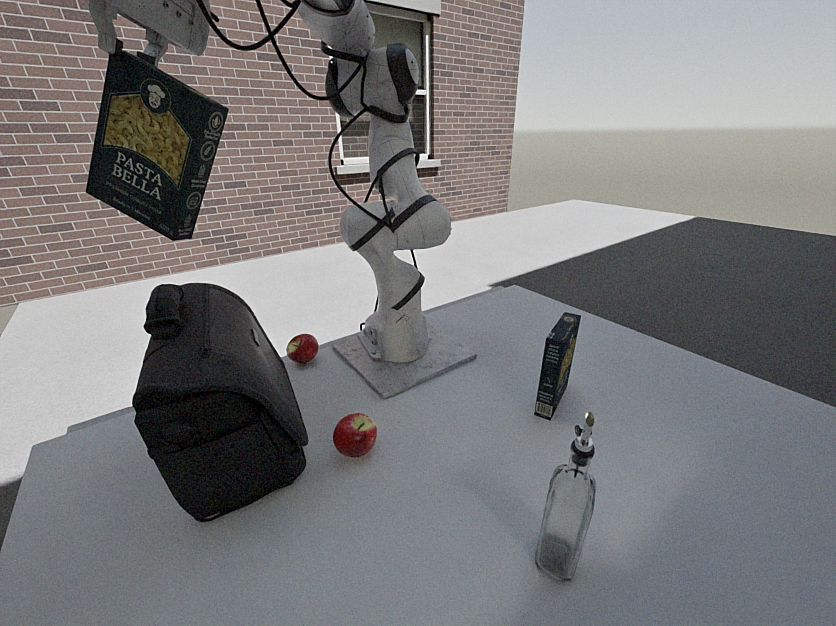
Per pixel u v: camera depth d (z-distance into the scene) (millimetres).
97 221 3264
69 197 3105
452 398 842
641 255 4115
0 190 2863
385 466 673
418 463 679
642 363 958
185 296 675
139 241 3492
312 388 882
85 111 2984
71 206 3131
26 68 2728
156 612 472
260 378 536
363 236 809
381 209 810
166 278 3643
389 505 603
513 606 473
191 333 547
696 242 4554
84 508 605
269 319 2811
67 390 2056
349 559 527
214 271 3811
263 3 3415
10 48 2653
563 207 6710
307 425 770
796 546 536
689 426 754
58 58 2802
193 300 656
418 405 822
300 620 462
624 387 870
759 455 685
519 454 694
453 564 520
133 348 2453
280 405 564
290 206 4202
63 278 3263
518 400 833
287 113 3852
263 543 550
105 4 408
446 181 5389
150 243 3548
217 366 491
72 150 3018
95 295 3277
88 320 2834
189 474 532
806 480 636
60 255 3199
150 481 650
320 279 3565
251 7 3374
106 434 754
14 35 2644
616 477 646
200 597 486
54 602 483
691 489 623
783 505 594
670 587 490
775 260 3904
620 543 543
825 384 2021
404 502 607
